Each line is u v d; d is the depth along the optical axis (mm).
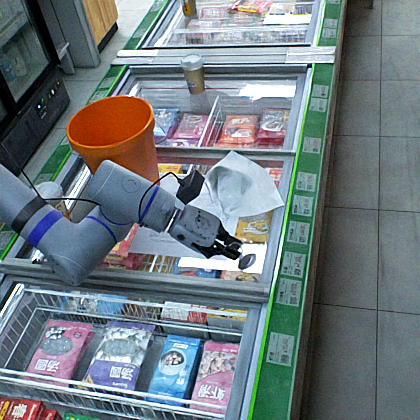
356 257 2423
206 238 1182
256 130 2270
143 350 1447
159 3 2758
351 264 2398
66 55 3980
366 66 3556
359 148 2964
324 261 2433
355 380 2007
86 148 1442
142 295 1432
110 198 1153
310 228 1489
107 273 1447
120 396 1410
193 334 1599
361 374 2020
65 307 1648
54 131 3552
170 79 2253
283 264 1401
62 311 1609
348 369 2042
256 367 1220
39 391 1556
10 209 1171
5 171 1204
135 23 4587
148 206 1159
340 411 1932
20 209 1172
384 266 2364
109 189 1146
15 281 1543
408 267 2341
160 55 2331
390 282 2298
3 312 1522
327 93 1950
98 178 1142
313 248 1942
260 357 1213
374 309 2214
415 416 1880
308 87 1976
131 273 1455
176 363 1432
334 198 2713
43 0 3796
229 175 1625
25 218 1171
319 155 1708
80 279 1179
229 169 1618
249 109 2327
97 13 4166
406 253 2397
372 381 1994
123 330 1489
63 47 3883
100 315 1689
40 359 1504
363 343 2111
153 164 1590
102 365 1416
